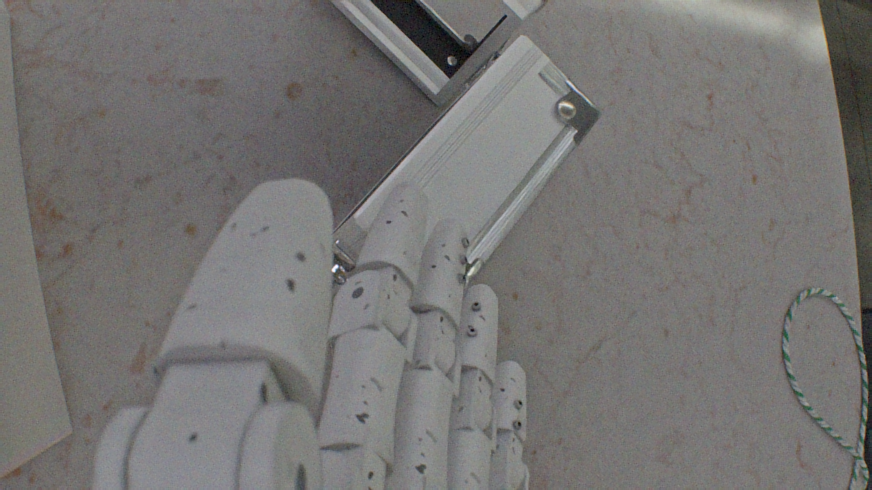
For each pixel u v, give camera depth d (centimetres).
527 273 32.0
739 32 40.3
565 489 30.9
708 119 37.9
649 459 32.8
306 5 30.4
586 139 34.5
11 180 22.7
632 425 32.7
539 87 22.8
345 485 9.4
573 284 32.8
